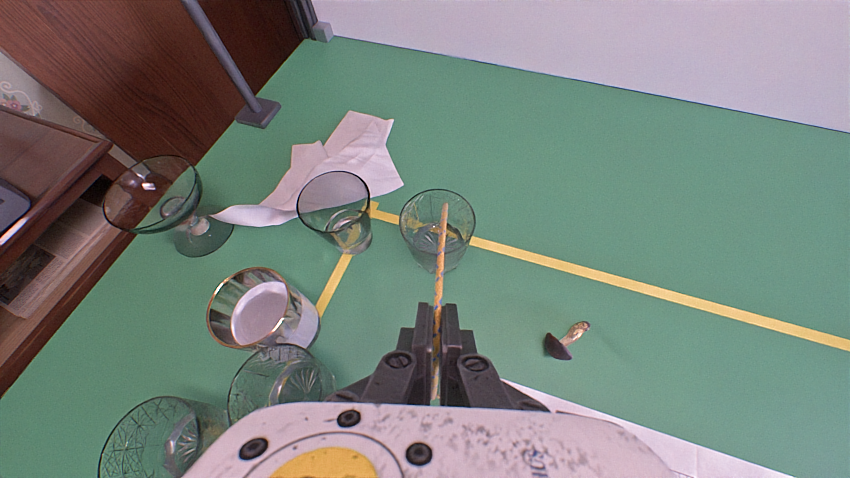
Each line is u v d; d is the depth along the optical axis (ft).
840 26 1.335
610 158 1.650
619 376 1.192
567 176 1.612
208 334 1.337
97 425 1.199
